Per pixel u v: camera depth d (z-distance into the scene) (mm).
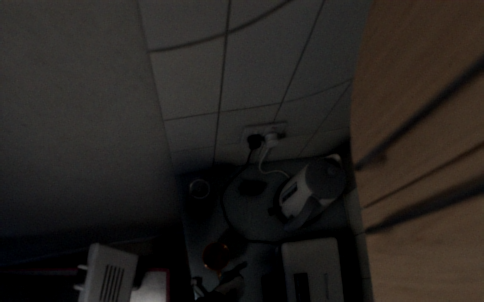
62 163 700
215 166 874
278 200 879
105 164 753
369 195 337
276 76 521
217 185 898
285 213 863
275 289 859
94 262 500
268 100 575
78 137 606
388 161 302
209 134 677
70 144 627
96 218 1211
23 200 876
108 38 432
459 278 250
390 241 314
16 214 979
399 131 248
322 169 674
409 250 289
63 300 1287
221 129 661
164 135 663
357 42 531
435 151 262
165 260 1800
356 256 900
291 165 898
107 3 408
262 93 552
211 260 901
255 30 447
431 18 290
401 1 319
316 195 683
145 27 415
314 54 511
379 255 338
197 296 912
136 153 726
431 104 231
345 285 821
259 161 884
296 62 510
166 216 1365
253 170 897
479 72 218
